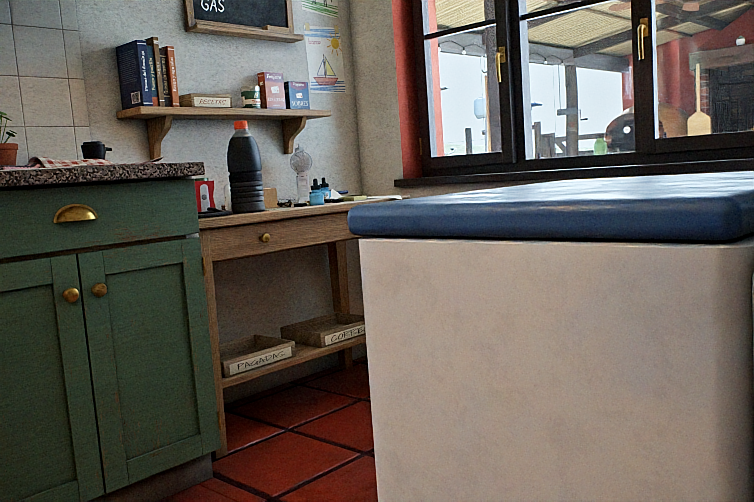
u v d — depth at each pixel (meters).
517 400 0.396
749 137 2.181
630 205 0.341
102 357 1.702
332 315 2.892
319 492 1.885
